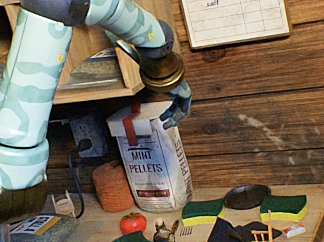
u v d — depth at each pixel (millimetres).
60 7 662
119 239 1377
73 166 1742
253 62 1419
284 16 1322
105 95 1291
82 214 1575
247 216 1395
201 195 1553
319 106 1396
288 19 1323
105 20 734
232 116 1489
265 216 1351
